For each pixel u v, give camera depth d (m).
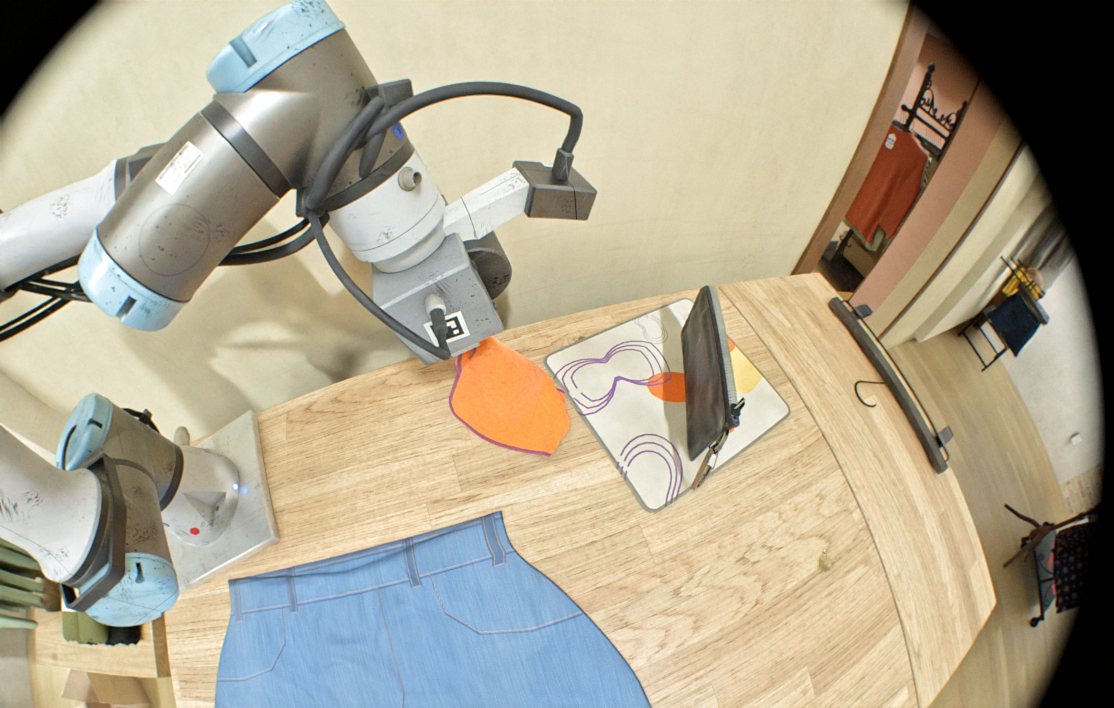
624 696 0.266
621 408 0.398
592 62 0.240
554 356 0.436
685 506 0.345
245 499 0.366
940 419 1.218
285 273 0.369
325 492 0.380
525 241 0.445
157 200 0.079
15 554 0.287
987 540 0.849
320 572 0.338
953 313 1.114
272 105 0.084
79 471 0.149
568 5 0.180
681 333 0.430
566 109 0.136
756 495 0.341
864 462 0.339
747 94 0.270
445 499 0.368
